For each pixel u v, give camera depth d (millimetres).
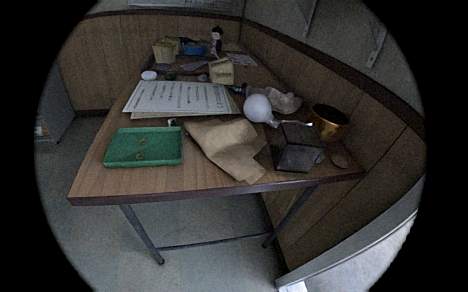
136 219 460
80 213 884
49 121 1110
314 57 564
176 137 396
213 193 319
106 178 294
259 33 998
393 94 326
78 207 906
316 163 400
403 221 264
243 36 1283
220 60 633
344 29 437
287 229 792
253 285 770
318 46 550
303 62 632
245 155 361
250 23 1114
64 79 1255
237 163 336
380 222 315
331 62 494
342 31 445
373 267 856
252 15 1089
